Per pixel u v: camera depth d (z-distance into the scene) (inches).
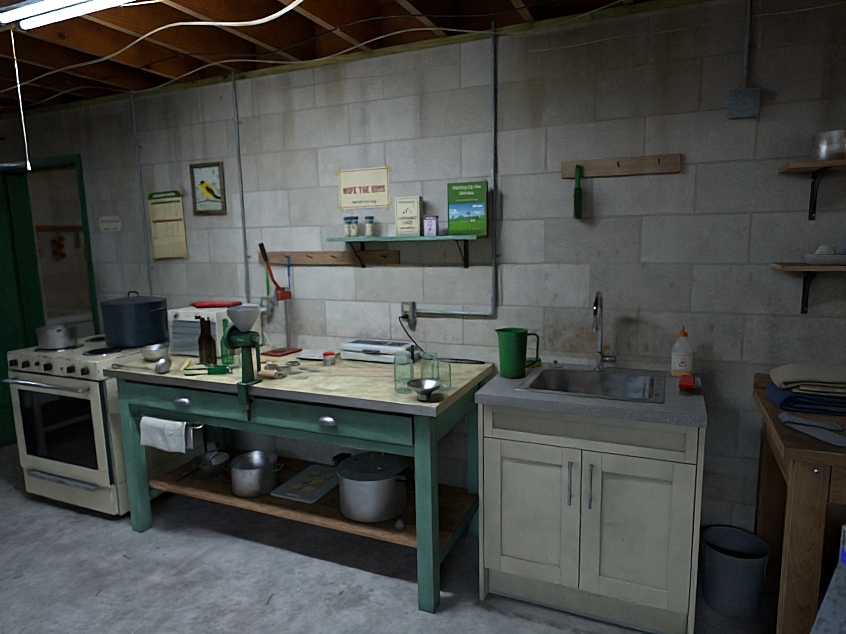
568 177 96.12
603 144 93.83
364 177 112.74
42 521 119.74
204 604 91.43
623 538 80.24
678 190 90.30
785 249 85.56
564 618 86.28
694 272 91.11
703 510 95.98
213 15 92.35
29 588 96.67
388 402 83.71
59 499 124.82
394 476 98.58
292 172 119.69
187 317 117.01
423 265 110.60
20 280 166.42
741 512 93.54
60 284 244.25
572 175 95.79
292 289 124.28
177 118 130.42
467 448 107.80
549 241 99.83
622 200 93.93
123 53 112.63
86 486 117.96
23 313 167.91
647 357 96.09
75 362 115.22
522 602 90.22
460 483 114.31
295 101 116.83
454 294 108.71
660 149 90.48
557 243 99.31
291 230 122.00
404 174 109.28
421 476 84.95
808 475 65.86
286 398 91.63
